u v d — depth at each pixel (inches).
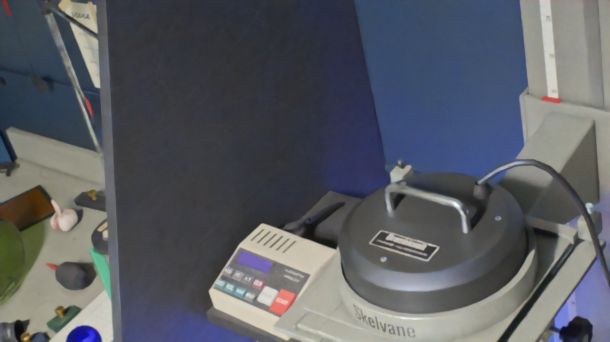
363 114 67.05
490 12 58.12
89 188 93.76
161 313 56.03
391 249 41.22
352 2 63.65
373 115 67.97
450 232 41.40
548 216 48.69
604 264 43.85
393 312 40.61
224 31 55.32
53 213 91.45
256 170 59.79
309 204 64.49
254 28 57.13
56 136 95.26
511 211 41.89
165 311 56.24
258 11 57.10
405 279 40.01
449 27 60.48
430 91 64.25
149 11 50.88
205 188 56.71
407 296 40.02
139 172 52.59
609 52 48.44
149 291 54.95
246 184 59.35
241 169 58.74
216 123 56.32
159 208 54.25
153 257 54.65
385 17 63.01
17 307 82.05
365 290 41.26
